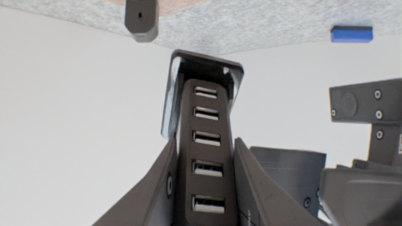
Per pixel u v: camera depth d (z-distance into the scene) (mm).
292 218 55
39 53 410
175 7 425
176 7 425
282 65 674
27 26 387
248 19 490
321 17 448
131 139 607
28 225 384
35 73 405
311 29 522
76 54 479
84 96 498
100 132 532
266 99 706
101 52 531
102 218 54
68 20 456
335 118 203
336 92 199
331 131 587
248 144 742
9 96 364
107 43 544
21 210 376
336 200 89
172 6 420
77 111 484
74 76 477
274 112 690
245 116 749
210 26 538
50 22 426
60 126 451
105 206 537
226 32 578
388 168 128
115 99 567
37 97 410
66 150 461
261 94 716
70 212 462
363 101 169
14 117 373
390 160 141
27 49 390
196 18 490
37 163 408
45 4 370
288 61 662
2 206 346
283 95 673
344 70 565
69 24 461
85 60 498
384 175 90
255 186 67
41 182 413
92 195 509
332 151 585
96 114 523
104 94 541
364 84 167
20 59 380
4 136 357
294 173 174
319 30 523
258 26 528
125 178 589
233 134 776
